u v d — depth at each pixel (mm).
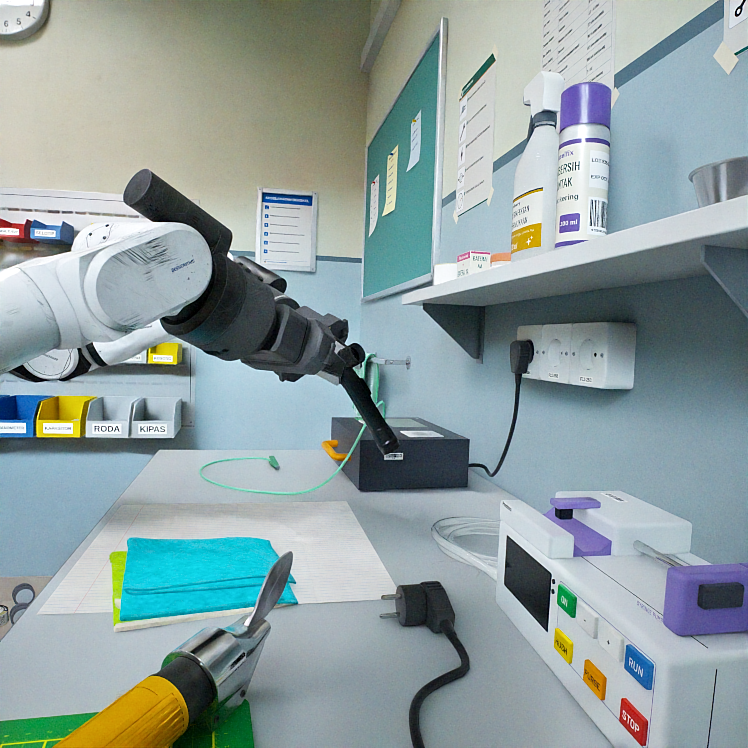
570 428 839
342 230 2484
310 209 2446
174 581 556
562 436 861
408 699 408
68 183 2253
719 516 562
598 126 649
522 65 1012
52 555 2328
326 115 2439
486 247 1161
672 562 418
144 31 2271
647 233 457
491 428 1118
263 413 2466
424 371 1563
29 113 2206
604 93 649
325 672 439
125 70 2267
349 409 2540
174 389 2375
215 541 673
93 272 392
